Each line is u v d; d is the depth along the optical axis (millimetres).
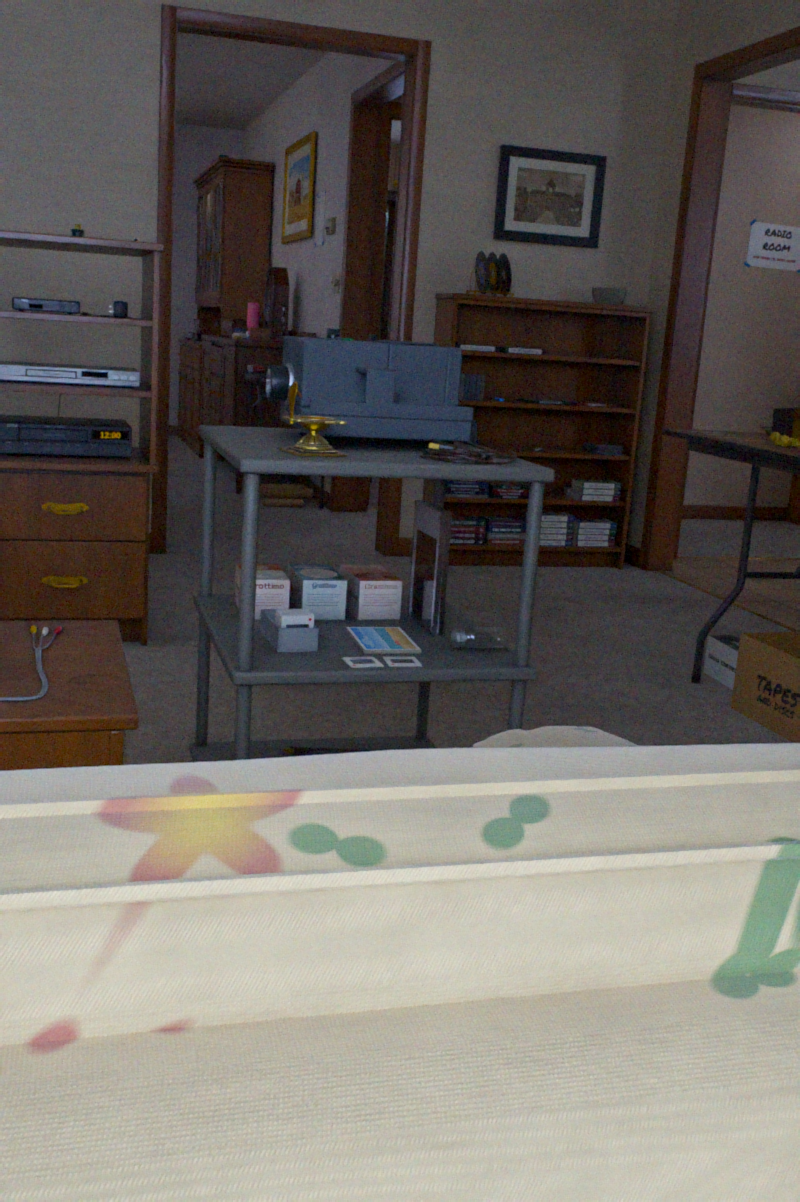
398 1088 301
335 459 1683
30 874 320
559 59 5024
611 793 391
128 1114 283
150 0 4556
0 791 359
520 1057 315
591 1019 332
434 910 336
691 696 3484
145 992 309
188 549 5180
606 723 3183
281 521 6060
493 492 5145
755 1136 311
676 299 5121
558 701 3351
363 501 6547
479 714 3195
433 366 1919
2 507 3408
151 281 3449
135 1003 307
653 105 5178
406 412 1849
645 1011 337
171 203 4736
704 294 5434
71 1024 304
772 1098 318
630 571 5347
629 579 5166
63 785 366
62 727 1603
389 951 329
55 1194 265
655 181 5260
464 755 416
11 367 3447
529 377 5290
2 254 4622
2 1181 264
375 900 333
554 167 5103
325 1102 294
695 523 6952
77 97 4565
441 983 330
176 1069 297
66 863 325
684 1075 318
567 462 5433
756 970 360
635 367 5218
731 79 4899
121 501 3494
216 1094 292
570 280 5260
